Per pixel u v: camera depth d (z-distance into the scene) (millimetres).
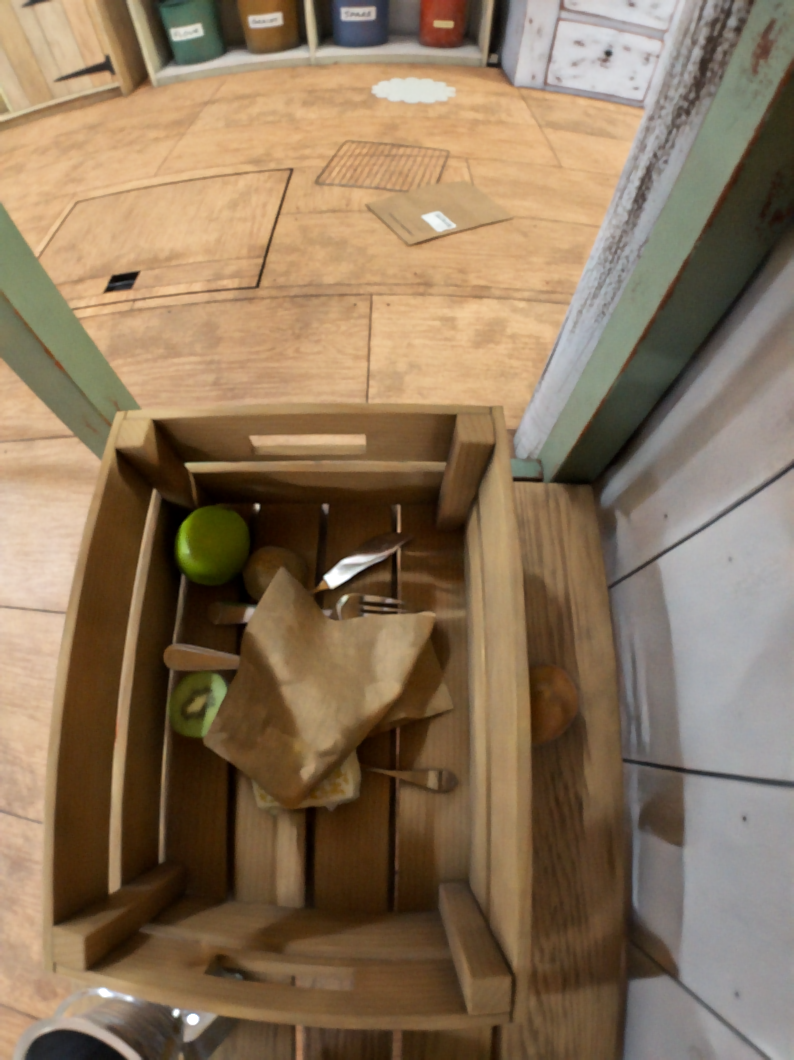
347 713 316
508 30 1345
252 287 893
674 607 335
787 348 207
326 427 326
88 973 173
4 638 614
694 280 229
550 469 480
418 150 1132
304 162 1109
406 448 351
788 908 164
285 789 301
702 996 202
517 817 215
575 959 300
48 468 731
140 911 242
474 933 232
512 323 843
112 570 301
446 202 1002
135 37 1411
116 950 204
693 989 213
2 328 259
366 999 188
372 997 191
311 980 298
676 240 223
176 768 360
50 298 281
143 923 242
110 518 299
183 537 372
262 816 347
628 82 1303
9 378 821
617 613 435
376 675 356
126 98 1490
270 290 884
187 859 329
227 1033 221
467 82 1407
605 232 365
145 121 1334
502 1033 274
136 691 325
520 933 190
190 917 270
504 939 206
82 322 874
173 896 292
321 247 938
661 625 353
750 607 246
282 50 1471
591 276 405
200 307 871
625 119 1324
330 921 289
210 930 255
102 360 361
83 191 1127
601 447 413
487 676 323
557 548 449
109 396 378
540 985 292
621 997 295
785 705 206
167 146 1212
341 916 299
